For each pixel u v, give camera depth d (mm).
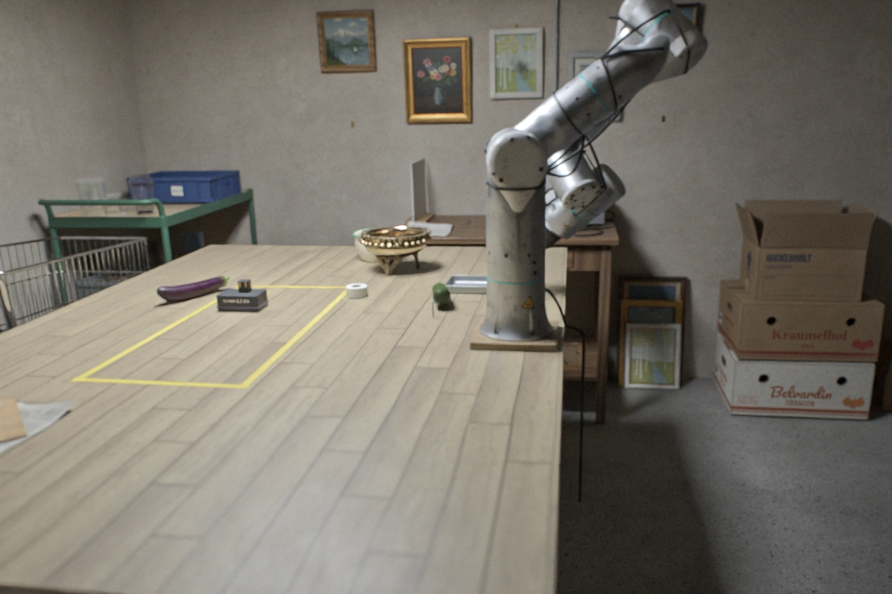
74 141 3114
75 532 920
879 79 3055
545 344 1516
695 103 3190
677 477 2614
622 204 3352
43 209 2938
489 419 1212
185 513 957
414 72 3319
